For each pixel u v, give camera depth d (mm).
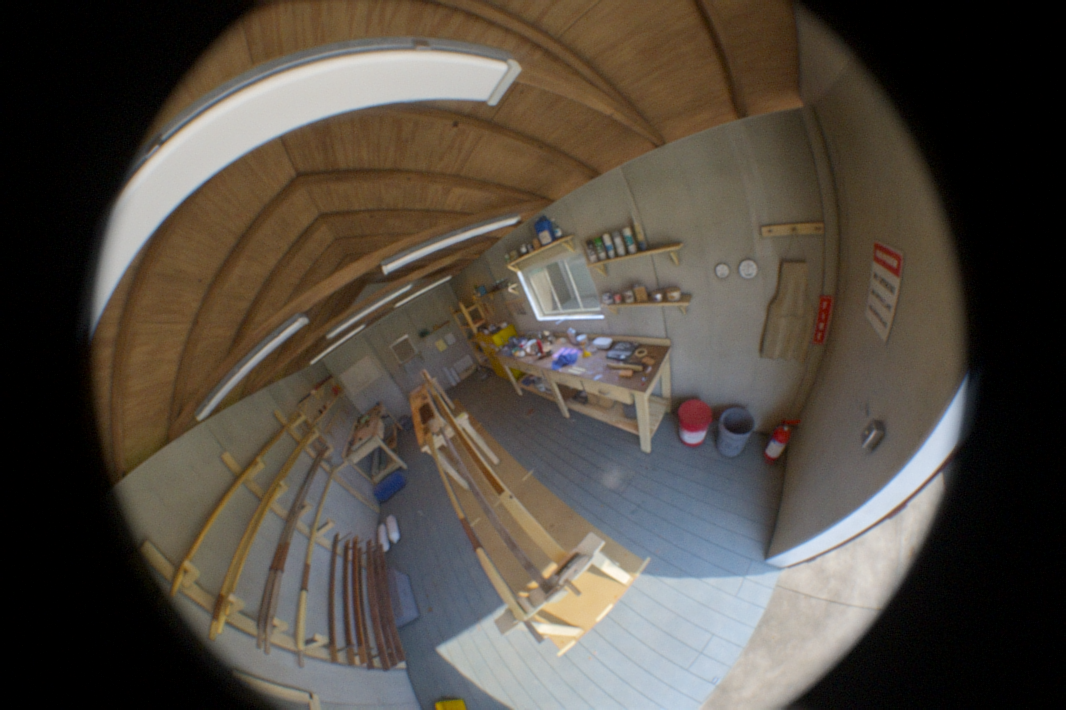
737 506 837
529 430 2750
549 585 579
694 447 1471
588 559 600
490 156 1102
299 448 1283
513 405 3441
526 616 455
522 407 3287
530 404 3271
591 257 1643
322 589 505
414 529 1774
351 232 1612
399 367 4264
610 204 1316
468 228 1332
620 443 1958
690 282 1204
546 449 2333
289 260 994
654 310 1573
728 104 358
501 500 933
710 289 1106
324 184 743
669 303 1283
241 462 595
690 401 1553
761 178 483
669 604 552
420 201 1502
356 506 1775
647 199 1094
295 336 1774
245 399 943
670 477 1374
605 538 1191
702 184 770
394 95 147
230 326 629
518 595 961
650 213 1143
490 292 3639
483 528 1635
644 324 1728
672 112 582
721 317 1130
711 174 692
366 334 3953
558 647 525
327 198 956
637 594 712
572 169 1218
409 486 2498
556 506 1630
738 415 1218
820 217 310
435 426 2288
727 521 803
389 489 2348
